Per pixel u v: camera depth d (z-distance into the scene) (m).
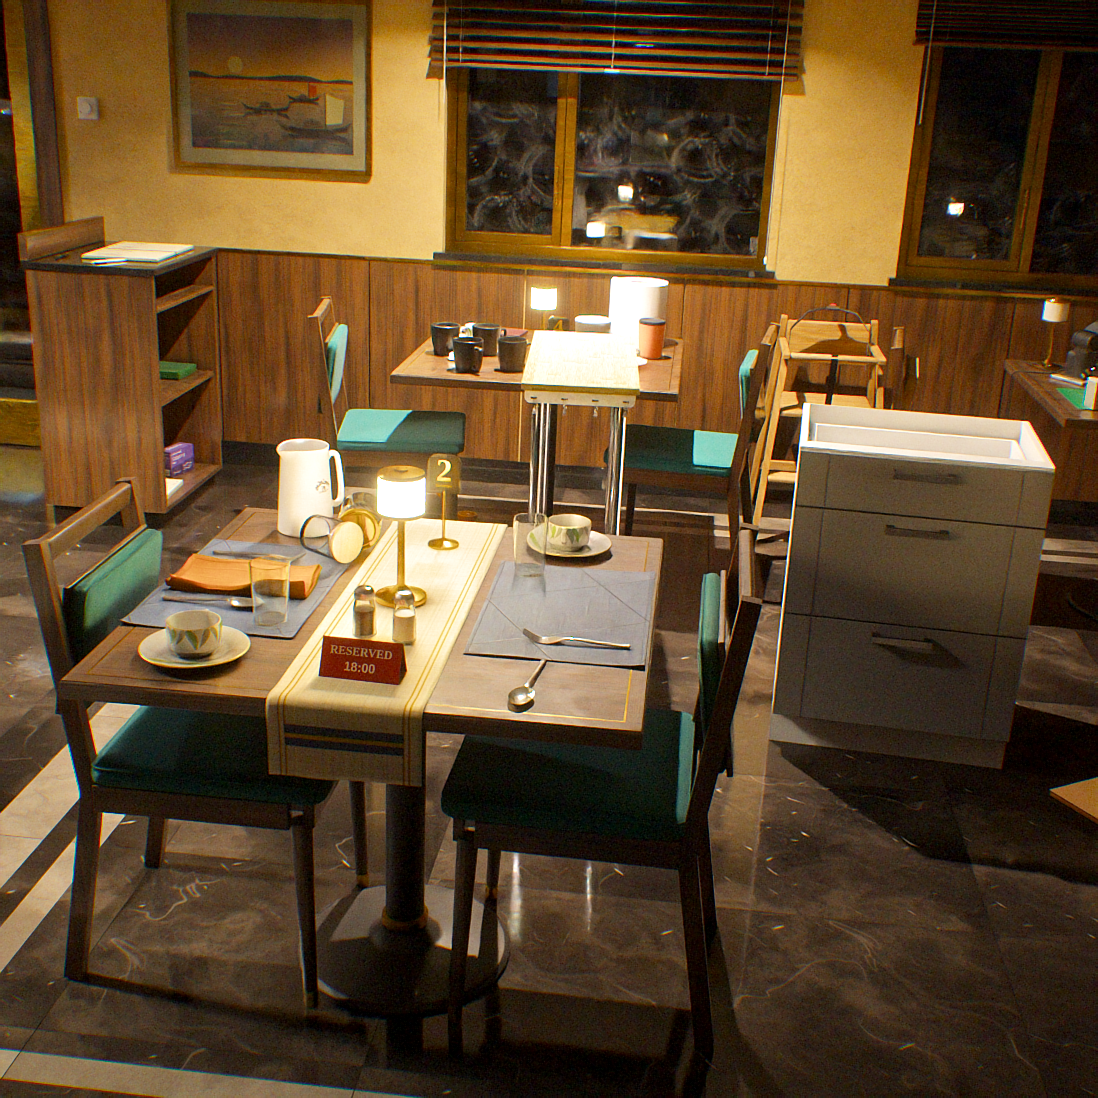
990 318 5.328
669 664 4.082
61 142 5.529
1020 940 2.832
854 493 3.334
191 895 2.861
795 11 5.055
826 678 3.504
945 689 3.452
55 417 4.924
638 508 5.530
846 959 2.746
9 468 5.694
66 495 5.022
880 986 2.668
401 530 2.412
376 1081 2.362
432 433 4.645
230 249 5.578
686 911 2.381
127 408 4.881
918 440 3.718
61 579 4.531
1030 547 3.293
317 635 2.293
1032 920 2.902
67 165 5.557
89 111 5.444
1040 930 2.868
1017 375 4.685
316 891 2.894
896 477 3.273
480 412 5.689
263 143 5.425
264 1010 2.526
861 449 3.332
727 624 2.437
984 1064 2.468
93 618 2.391
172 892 2.869
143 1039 2.439
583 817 2.330
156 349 4.796
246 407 5.800
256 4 5.254
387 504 2.366
